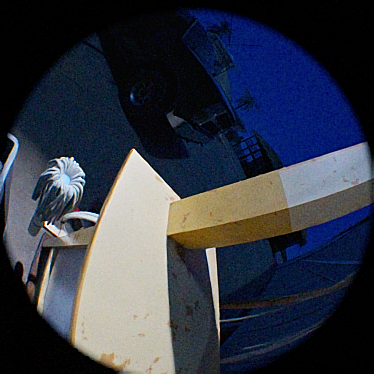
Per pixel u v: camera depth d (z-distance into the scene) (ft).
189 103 6.756
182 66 6.412
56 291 0.911
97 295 0.258
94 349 0.171
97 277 0.281
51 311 0.774
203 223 0.496
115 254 0.350
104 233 0.349
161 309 0.381
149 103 7.316
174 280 0.486
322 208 0.340
